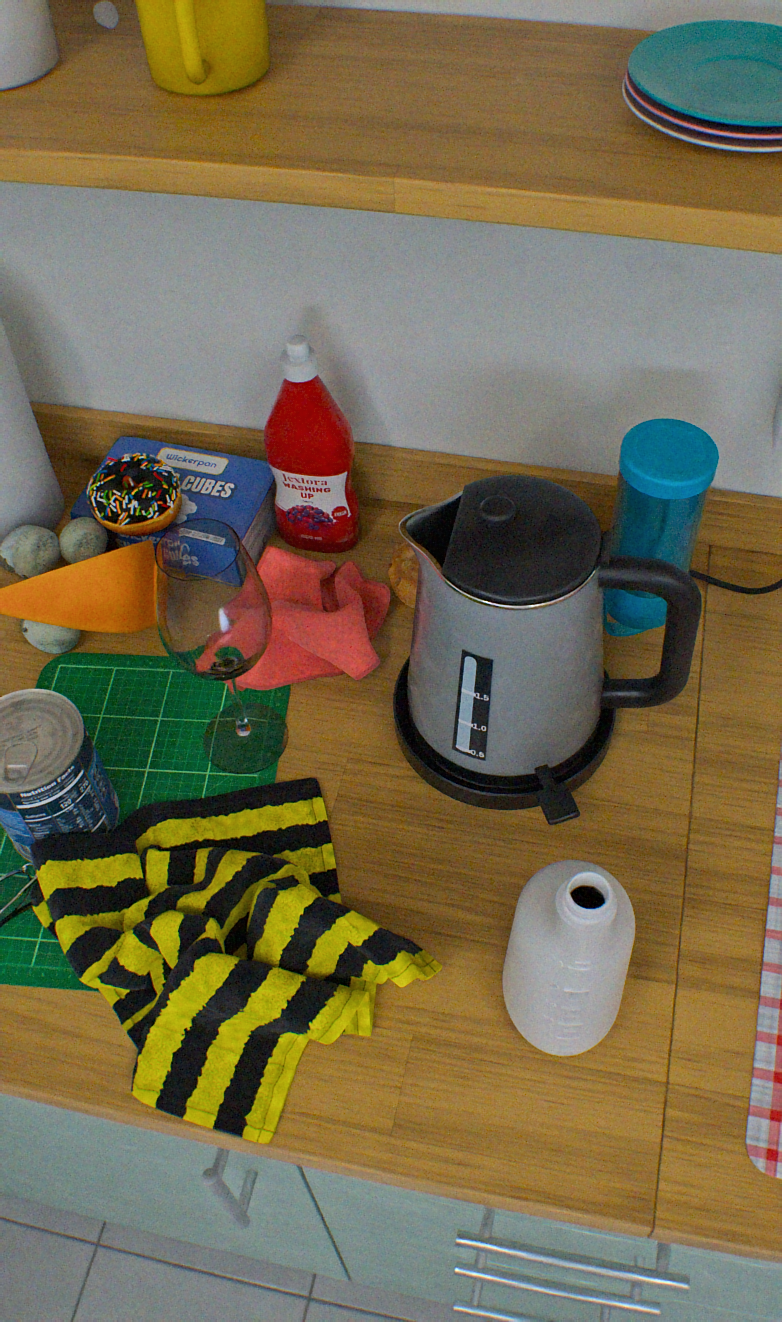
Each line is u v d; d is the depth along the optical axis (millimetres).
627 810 882
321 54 704
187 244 934
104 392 1088
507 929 823
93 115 661
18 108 671
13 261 985
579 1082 752
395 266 910
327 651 948
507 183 600
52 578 918
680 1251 863
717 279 857
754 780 896
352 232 894
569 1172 716
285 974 742
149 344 1029
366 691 959
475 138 632
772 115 597
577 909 623
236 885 790
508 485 795
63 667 978
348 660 945
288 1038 768
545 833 871
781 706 940
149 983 789
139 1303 1445
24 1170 1232
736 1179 710
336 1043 773
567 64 689
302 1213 1056
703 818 876
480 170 609
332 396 950
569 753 870
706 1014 779
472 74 682
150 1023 751
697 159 614
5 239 968
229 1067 758
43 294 1007
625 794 891
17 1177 1287
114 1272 1469
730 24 662
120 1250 1487
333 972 776
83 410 1103
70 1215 1515
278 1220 1117
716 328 891
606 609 949
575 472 1034
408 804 890
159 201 907
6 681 973
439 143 629
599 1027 731
